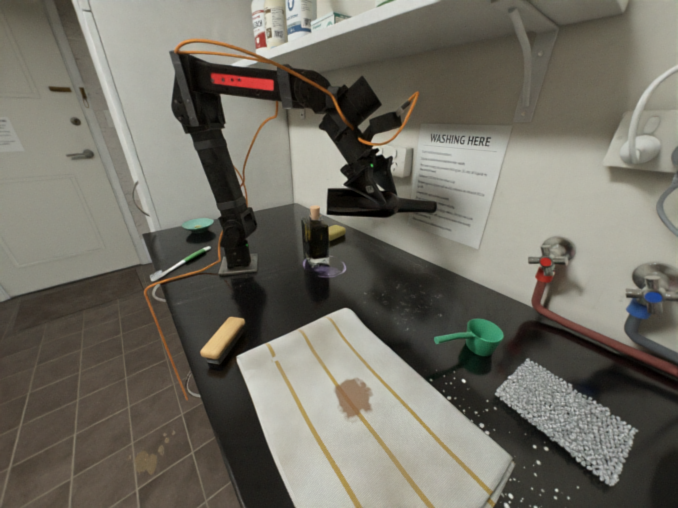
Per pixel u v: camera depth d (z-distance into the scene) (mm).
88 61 1816
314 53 617
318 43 535
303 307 551
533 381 391
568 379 405
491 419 349
